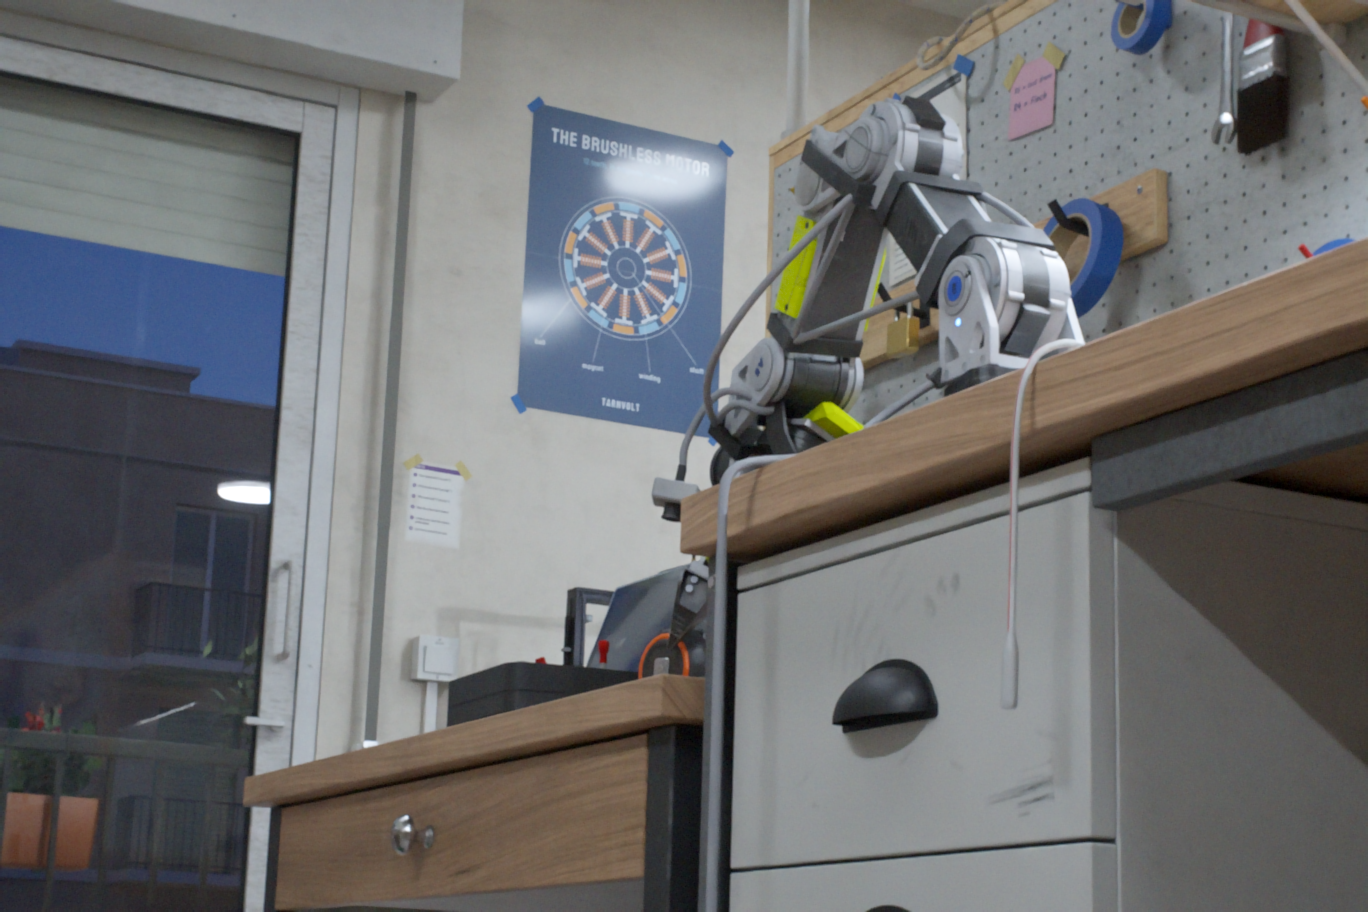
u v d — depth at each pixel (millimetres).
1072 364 1254
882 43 4902
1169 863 1254
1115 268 2159
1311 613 1335
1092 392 1235
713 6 4719
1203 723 1283
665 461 4470
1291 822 1299
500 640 4240
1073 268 2263
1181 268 2148
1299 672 1322
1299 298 1103
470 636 4214
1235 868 1274
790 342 1837
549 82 4507
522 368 4363
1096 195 2247
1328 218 1983
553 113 4498
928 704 1381
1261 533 1328
